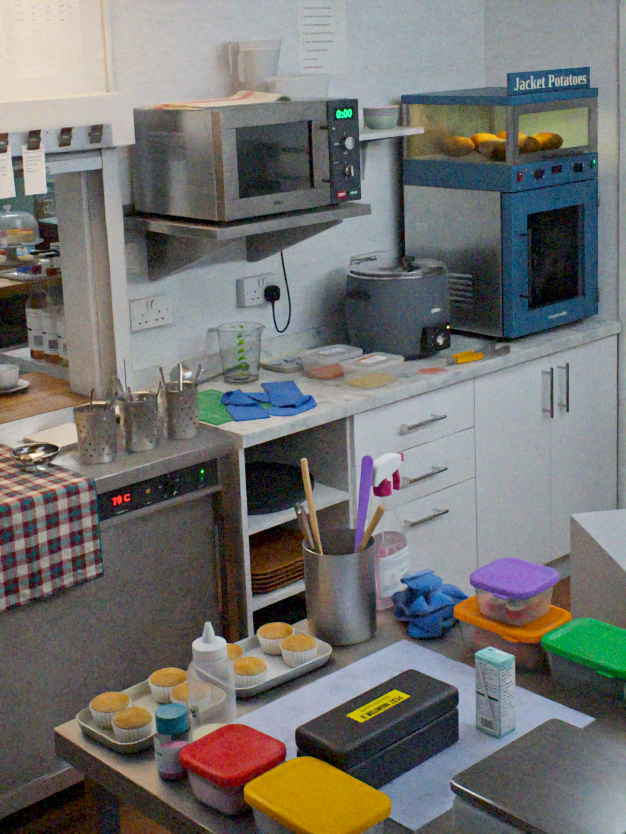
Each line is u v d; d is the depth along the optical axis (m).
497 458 4.296
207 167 3.627
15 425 3.694
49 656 3.249
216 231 3.579
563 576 4.742
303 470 2.379
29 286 5.748
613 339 4.658
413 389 3.956
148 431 3.416
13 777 3.192
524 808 1.666
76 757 2.027
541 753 1.788
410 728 1.887
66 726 2.072
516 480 4.377
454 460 4.152
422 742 1.913
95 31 3.775
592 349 4.580
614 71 4.512
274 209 3.717
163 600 3.469
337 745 1.812
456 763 1.919
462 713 2.057
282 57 4.252
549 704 2.073
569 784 1.714
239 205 3.630
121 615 3.382
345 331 4.556
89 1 3.750
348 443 3.854
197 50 4.023
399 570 2.453
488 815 1.699
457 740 1.970
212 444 3.456
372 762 1.842
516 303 4.326
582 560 2.943
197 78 4.035
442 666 2.209
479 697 1.994
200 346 4.163
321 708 2.089
